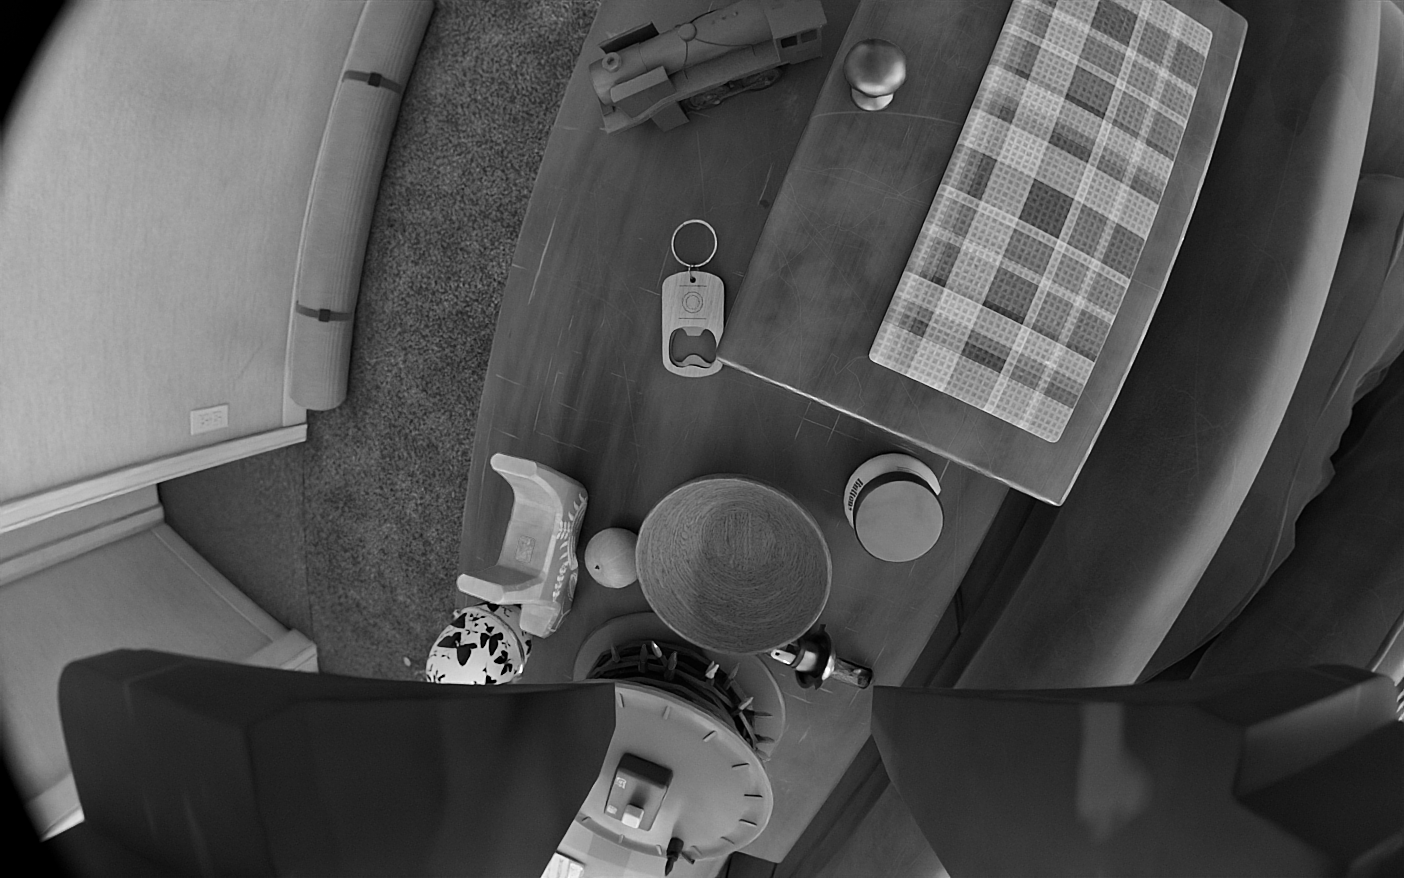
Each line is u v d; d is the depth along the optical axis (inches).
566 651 15.27
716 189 11.56
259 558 57.95
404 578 53.46
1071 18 5.84
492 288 43.70
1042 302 6.97
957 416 7.73
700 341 12.46
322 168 36.87
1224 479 8.92
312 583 56.84
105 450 26.24
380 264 44.66
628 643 14.07
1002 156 6.55
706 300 11.93
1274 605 10.38
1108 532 11.01
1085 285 6.82
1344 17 6.10
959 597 22.05
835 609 13.70
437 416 47.54
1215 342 9.19
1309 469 10.76
